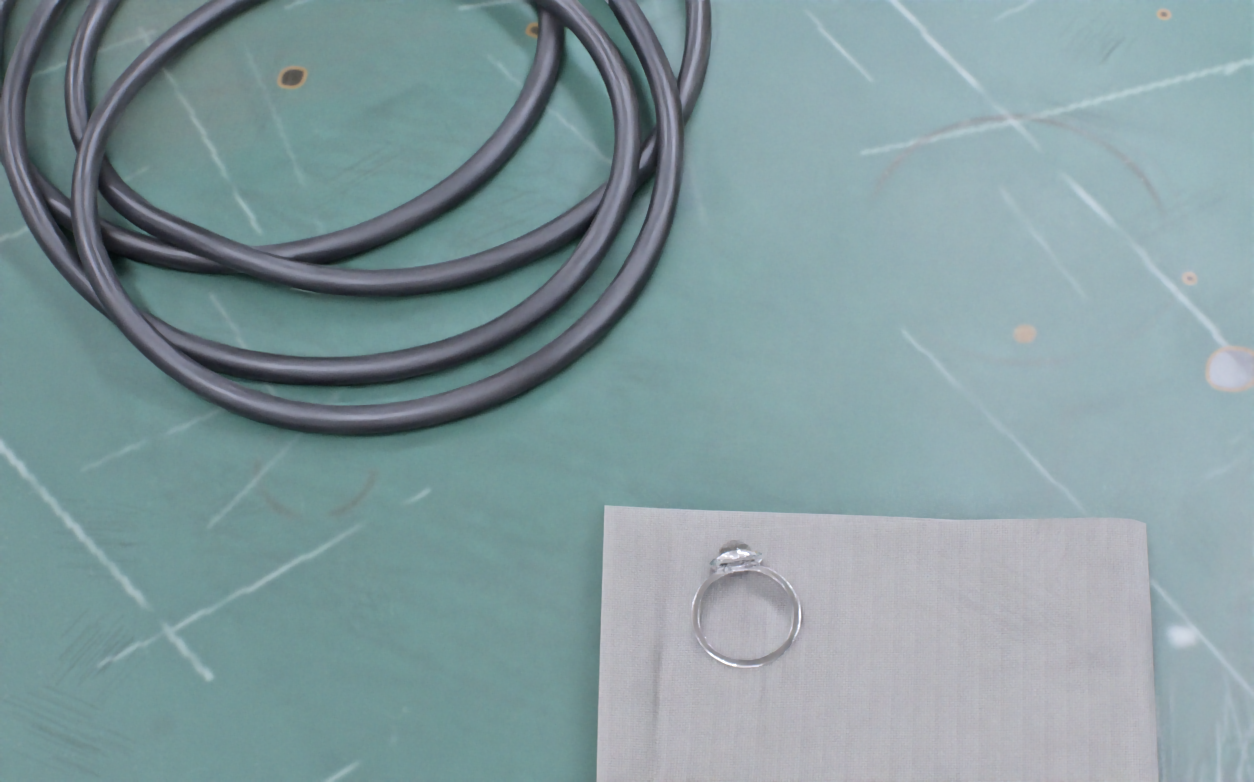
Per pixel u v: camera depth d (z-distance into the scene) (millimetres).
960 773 412
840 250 484
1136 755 413
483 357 476
